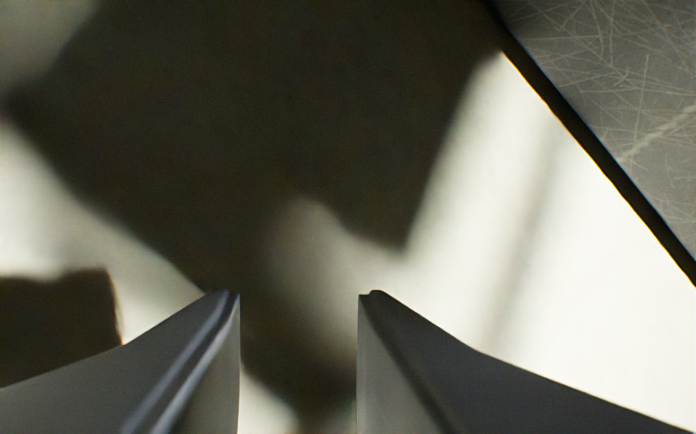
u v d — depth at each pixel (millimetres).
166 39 152
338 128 170
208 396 75
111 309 134
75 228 134
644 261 219
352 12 181
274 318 150
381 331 82
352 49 178
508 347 182
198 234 146
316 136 166
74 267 132
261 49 164
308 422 149
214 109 154
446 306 175
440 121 187
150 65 149
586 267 204
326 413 151
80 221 134
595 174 216
